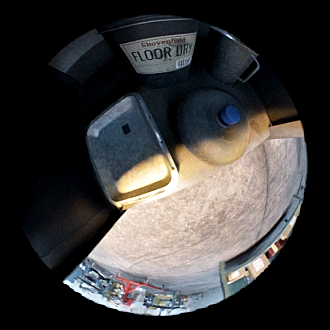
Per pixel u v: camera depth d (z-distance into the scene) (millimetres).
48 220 96
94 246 167
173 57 125
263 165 315
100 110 347
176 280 625
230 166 373
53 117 198
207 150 206
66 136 286
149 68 171
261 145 306
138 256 584
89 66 258
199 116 189
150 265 592
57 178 199
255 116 218
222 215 407
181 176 321
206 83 250
